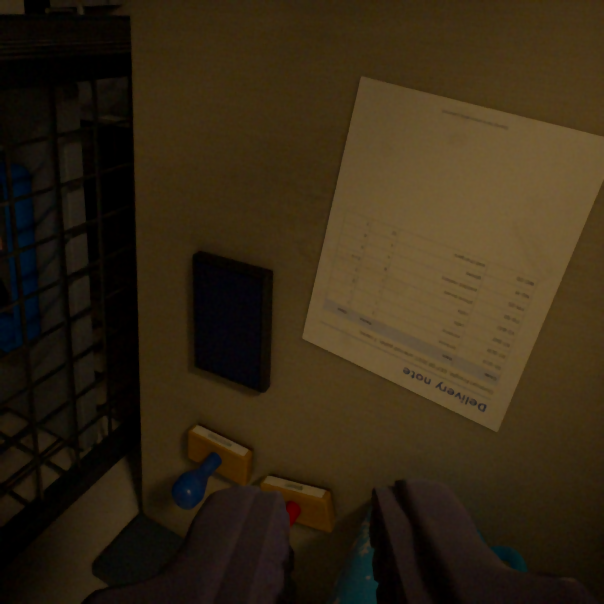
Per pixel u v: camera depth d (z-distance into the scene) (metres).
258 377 0.449
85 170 0.986
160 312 0.505
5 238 0.608
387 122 0.353
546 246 0.325
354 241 0.387
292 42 0.373
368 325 0.399
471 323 0.360
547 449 0.358
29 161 0.573
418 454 0.407
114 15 1.446
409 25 0.333
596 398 0.335
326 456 0.451
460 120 0.331
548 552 0.376
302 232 0.408
